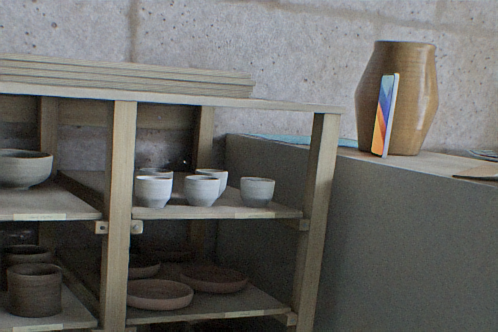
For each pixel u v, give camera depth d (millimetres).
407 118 1393
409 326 1186
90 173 1581
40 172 1264
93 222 1127
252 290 1431
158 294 1340
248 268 1689
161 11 1611
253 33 1715
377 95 1390
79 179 1477
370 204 1263
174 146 1723
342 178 1334
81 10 1541
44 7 1508
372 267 1267
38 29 1517
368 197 1267
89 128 1626
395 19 1866
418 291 1162
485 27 1992
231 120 1761
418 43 1368
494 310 1020
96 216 1128
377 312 1260
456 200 1077
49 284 1172
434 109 1417
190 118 1702
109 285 1155
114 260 1146
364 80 1420
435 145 2044
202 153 1705
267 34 1730
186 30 1647
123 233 1138
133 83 1201
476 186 1040
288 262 1524
